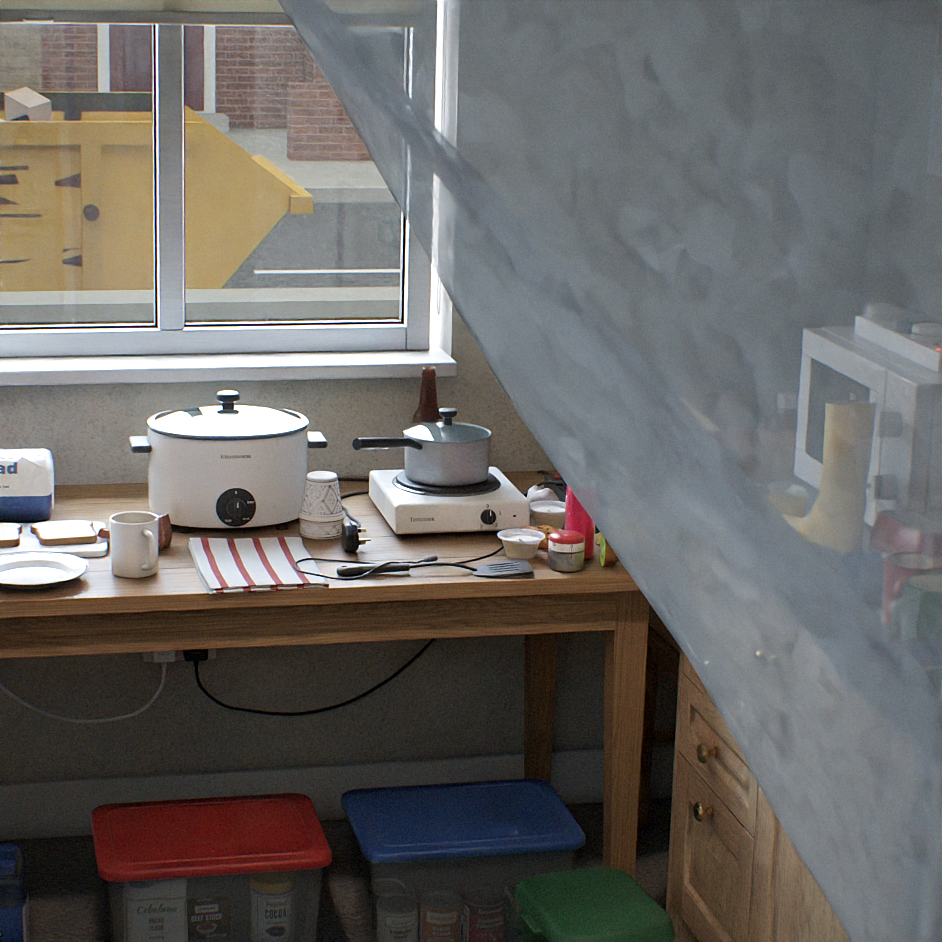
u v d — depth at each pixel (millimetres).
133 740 4362
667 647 4228
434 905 3857
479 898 3890
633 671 3768
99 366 4115
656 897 4167
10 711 4289
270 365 4169
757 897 3366
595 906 3616
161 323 4222
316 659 4408
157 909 3766
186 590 3516
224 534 3845
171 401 4209
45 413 4159
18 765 4321
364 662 4433
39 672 4283
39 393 4147
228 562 3657
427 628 3659
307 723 4438
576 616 3716
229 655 4364
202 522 3830
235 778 4415
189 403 4218
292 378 4181
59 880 4166
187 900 3926
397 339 4338
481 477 3941
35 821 4341
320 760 4465
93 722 4280
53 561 3605
